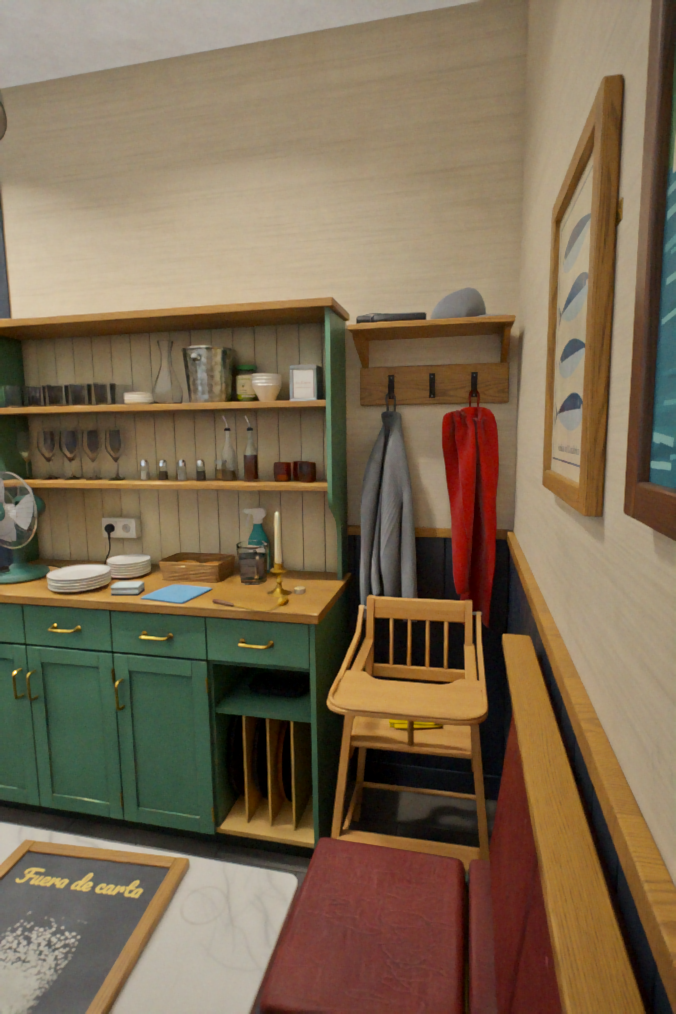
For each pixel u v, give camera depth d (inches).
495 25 72.40
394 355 80.78
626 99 24.70
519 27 71.81
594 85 31.28
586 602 31.03
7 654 77.85
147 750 74.88
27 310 93.59
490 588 78.75
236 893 33.21
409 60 75.26
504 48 72.51
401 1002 37.50
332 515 84.25
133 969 28.57
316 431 83.12
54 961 28.69
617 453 25.17
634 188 23.25
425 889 46.71
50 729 78.16
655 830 19.41
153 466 90.06
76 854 35.76
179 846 76.65
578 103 35.94
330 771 75.92
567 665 33.80
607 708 26.14
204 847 76.40
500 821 45.21
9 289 93.85
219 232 84.33
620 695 24.02
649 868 18.15
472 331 74.60
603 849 24.56
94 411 81.08
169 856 35.49
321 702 70.45
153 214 86.35
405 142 76.71
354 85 77.26
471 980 39.23
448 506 81.82
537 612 43.98
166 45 80.05
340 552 80.43
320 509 84.56
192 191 84.46
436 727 64.12
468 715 51.76
